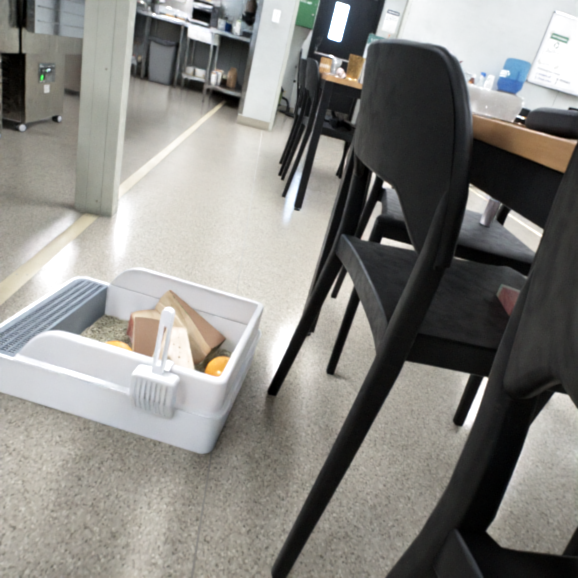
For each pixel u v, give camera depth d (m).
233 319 1.250
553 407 1.465
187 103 5.913
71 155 2.635
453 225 0.513
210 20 7.011
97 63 1.710
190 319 1.185
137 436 0.961
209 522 0.828
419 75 0.532
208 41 6.947
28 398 0.969
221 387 0.896
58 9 2.702
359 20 7.598
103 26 1.661
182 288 1.238
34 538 0.731
